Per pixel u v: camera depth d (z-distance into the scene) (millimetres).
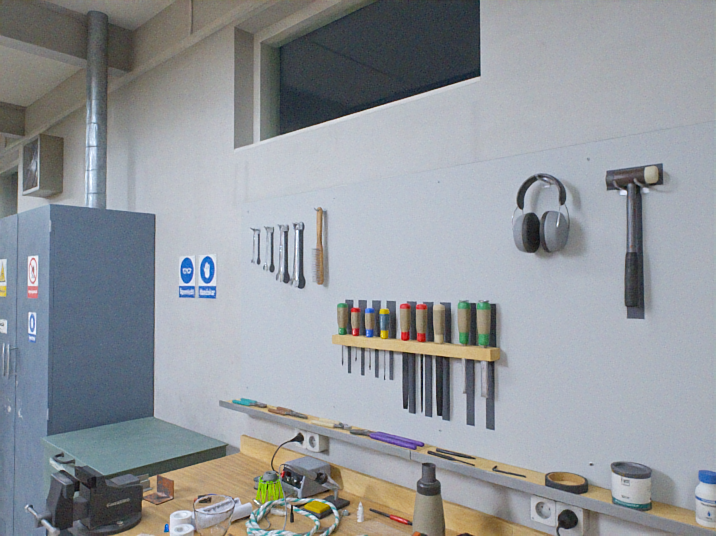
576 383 1271
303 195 1949
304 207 1944
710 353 1089
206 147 2460
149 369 2744
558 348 1302
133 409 2680
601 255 1237
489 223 1434
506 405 1392
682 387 1122
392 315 1657
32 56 3338
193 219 2527
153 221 2772
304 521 1554
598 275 1241
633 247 1162
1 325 2915
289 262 1997
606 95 1265
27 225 2636
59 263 2443
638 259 1160
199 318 2476
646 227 1174
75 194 3553
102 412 2570
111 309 2609
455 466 1377
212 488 1805
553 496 1202
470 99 1516
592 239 1251
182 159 2606
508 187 1399
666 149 1150
